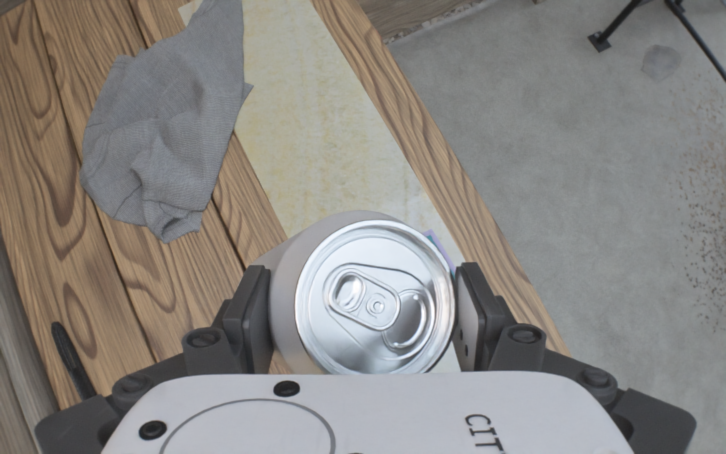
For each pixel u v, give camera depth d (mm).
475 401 93
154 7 679
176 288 582
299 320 152
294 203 599
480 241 585
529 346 125
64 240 600
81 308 579
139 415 92
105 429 109
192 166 598
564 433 83
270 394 98
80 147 630
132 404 115
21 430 498
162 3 680
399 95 632
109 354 565
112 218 603
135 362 562
